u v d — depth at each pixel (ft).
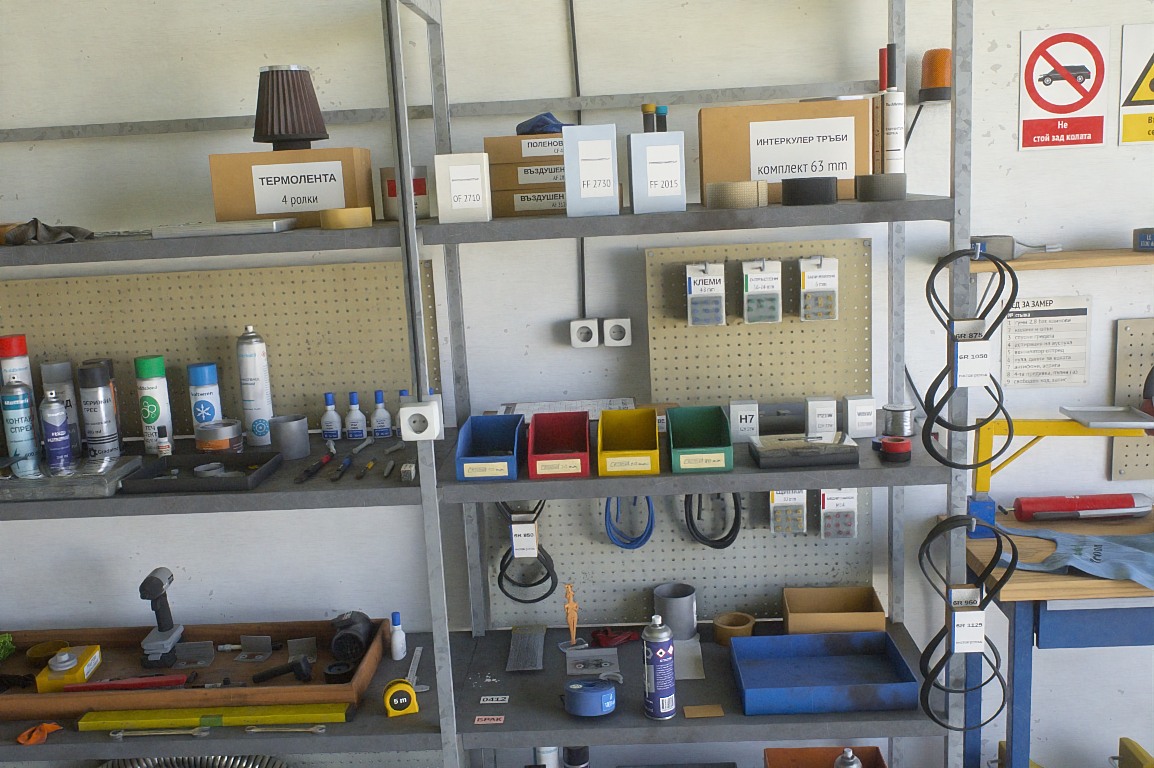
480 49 8.483
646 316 8.825
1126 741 9.008
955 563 7.087
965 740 9.058
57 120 8.712
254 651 8.839
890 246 8.335
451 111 8.356
